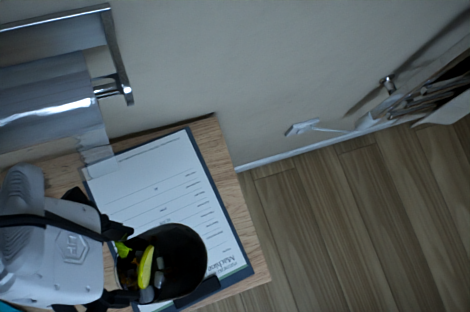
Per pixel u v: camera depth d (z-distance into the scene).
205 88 0.772
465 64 1.259
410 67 1.093
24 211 0.334
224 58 0.679
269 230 1.643
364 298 1.640
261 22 0.608
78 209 0.448
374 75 1.055
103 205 0.814
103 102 0.689
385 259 1.691
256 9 0.570
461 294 1.707
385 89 1.228
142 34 0.537
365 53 0.879
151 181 0.840
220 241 0.833
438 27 0.874
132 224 0.814
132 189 0.830
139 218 0.819
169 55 0.611
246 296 1.571
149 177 0.841
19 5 0.416
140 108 0.762
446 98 1.167
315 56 0.802
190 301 0.790
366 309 1.631
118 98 0.693
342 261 1.661
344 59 0.871
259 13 0.583
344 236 1.687
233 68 0.728
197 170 0.860
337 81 0.999
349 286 1.642
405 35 0.856
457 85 0.997
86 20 0.461
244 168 1.636
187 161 0.861
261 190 1.677
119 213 0.815
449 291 1.702
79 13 0.448
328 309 1.608
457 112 1.240
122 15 0.487
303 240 1.656
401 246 1.715
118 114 0.756
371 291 1.651
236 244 0.837
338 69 0.919
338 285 1.636
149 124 0.856
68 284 0.401
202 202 0.846
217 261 0.823
